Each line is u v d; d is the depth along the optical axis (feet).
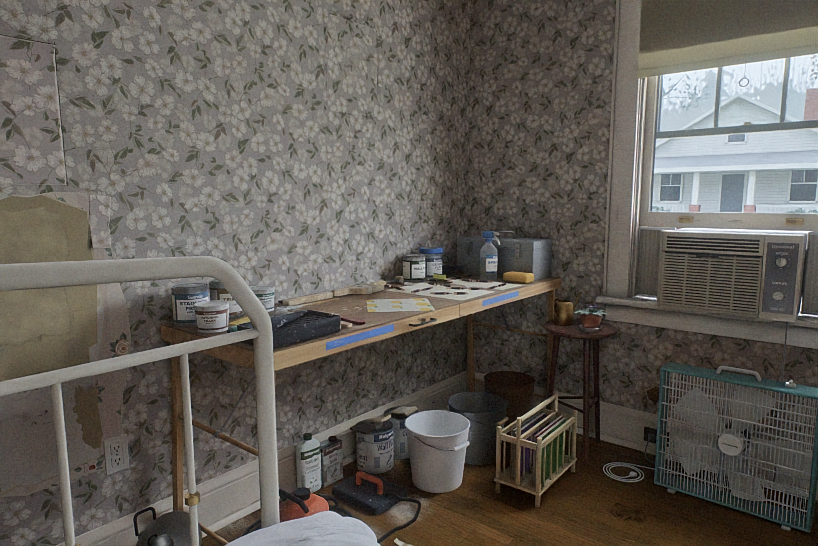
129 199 5.752
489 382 9.521
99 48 5.421
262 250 7.044
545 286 8.855
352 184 8.138
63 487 2.404
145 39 5.742
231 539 6.581
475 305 7.334
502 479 7.519
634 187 8.525
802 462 6.703
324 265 7.858
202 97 6.263
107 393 5.753
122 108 5.626
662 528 6.763
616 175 8.615
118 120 5.606
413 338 9.545
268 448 3.183
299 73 7.249
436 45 9.340
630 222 8.559
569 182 9.169
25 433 5.224
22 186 5.036
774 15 7.102
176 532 5.917
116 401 5.829
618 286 8.783
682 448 7.420
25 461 5.245
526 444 7.218
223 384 6.782
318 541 2.145
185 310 5.806
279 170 7.138
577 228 9.169
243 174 6.743
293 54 7.152
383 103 8.489
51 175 5.199
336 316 5.602
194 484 2.876
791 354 7.485
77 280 2.348
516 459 7.325
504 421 8.330
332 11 7.580
